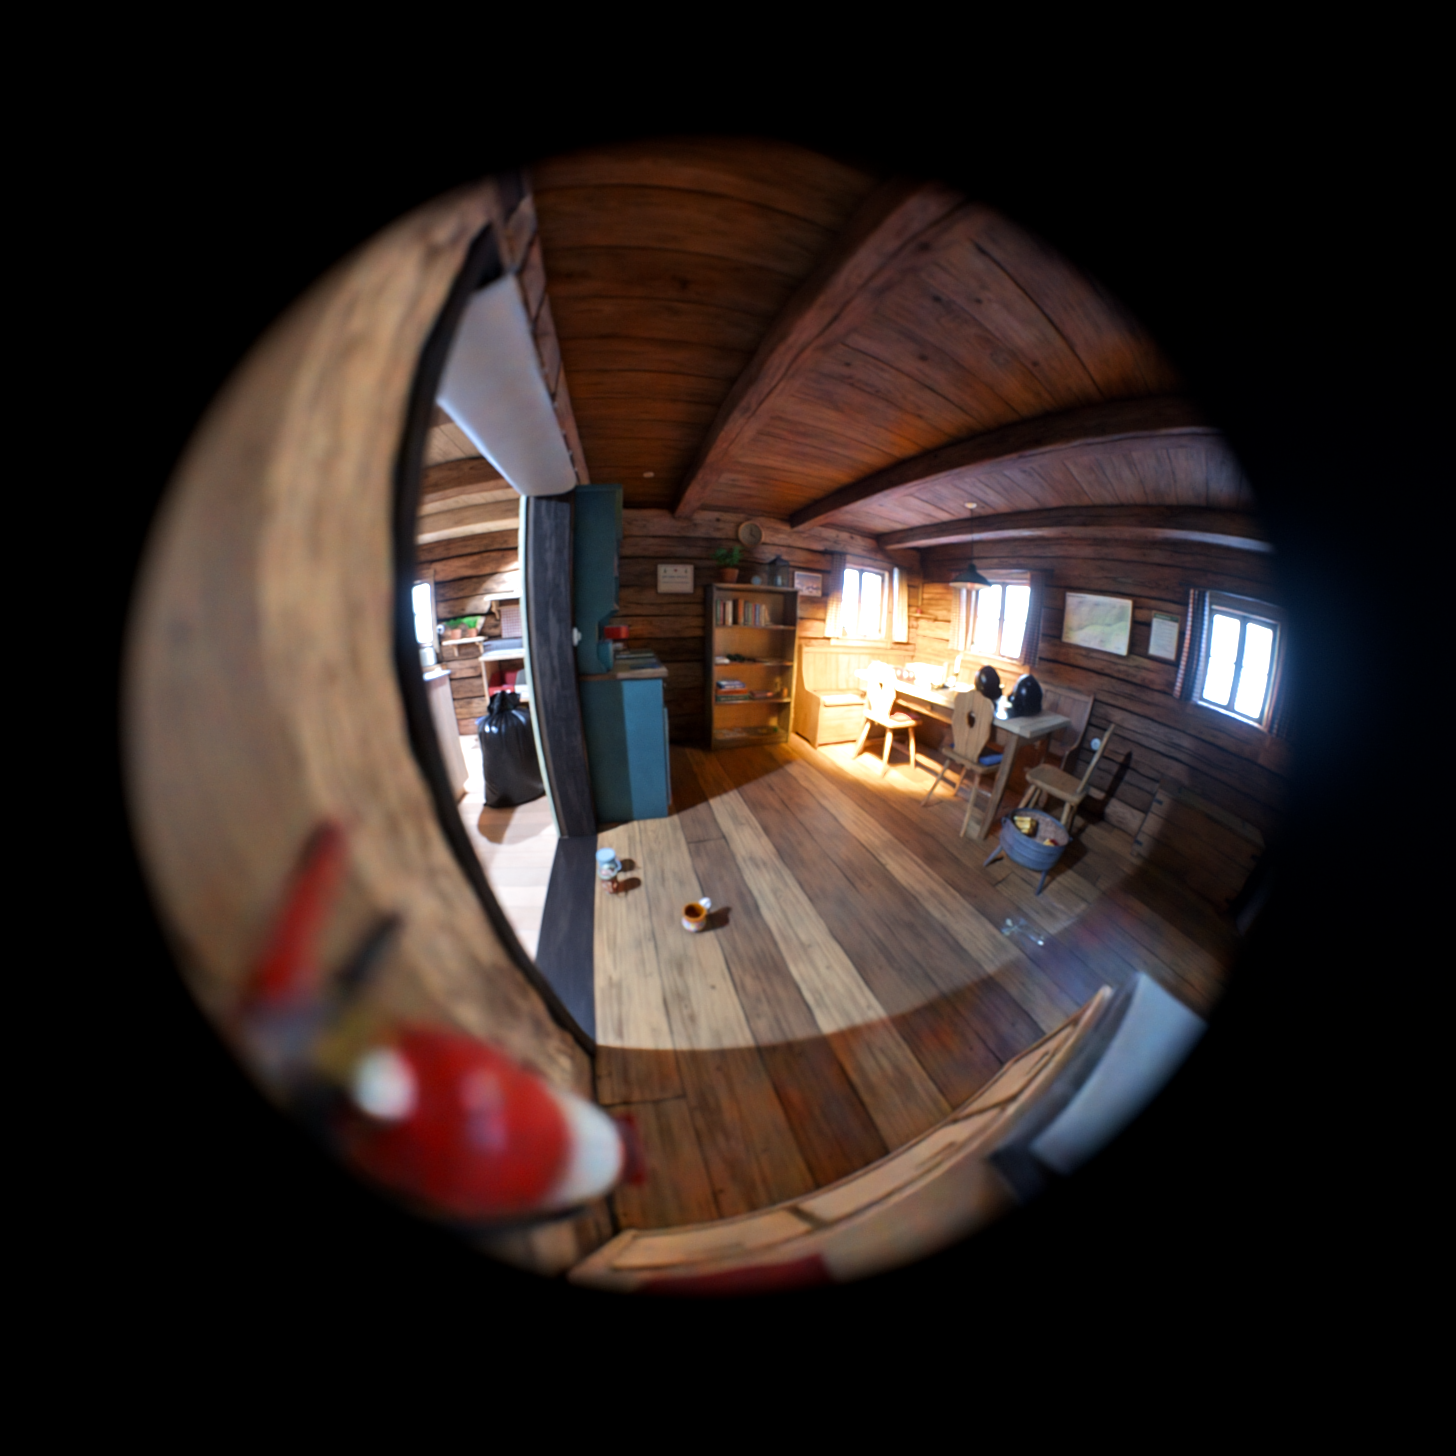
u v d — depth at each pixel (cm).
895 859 148.4
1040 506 120.9
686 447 146.2
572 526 133.6
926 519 215.5
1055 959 64.8
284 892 5.3
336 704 16.6
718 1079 57.6
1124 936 52.5
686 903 129.3
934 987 76.4
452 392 36.6
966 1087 37.3
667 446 144.2
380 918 10.9
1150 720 98.7
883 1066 54.1
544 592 129.7
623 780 179.0
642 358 71.6
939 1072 45.9
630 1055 63.9
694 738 313.2
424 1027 9.4
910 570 318.8
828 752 286.2
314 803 13.0
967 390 60.0
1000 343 31.6
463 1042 10.0
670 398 98.8
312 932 5.4
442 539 242.4
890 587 313.6
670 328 57.2
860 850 158.7
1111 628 124.3
